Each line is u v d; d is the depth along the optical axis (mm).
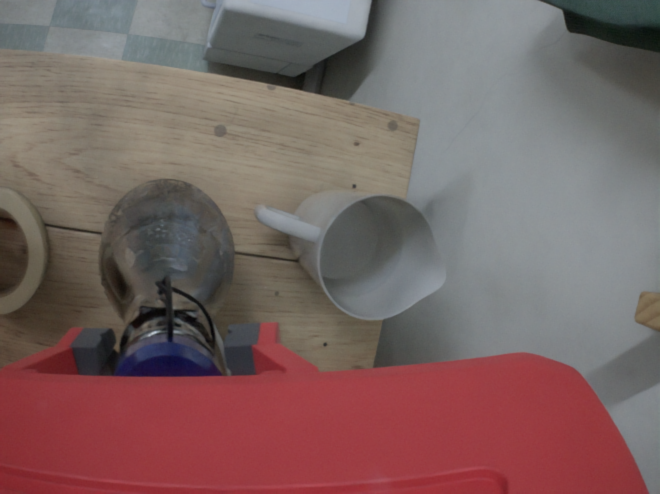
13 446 78
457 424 89
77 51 1157
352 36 841
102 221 429
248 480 77
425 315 653
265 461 81
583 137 427
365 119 489
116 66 411
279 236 481
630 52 371
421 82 748
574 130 439
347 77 1076
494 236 541
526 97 511
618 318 365
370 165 497
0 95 377
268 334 148
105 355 147
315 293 500
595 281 396
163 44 1228
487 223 556
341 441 86
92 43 1166
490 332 523
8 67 375
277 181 473
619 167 382
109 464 78
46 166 404
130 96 419
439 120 685
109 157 422
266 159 466
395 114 497
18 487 70
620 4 272
